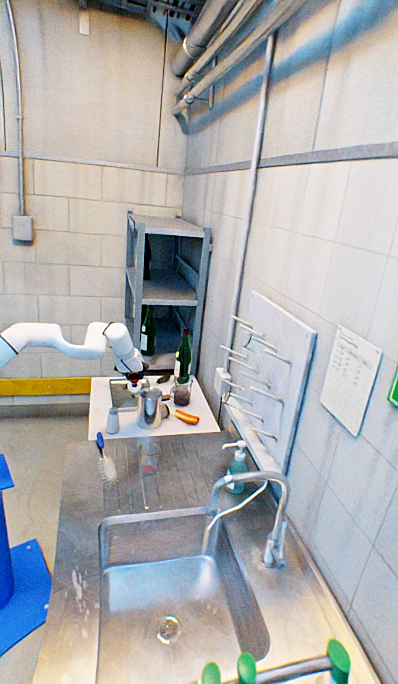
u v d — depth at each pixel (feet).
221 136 6.152
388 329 2.536
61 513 3.770
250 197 4.744
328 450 3.179
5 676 4.954
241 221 5.225
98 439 4.872
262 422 4.299
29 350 9.438
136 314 6.634
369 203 2.728
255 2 3.901
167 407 5.787
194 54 6.690
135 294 6.535
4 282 8.743
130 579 3.959
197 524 4.141
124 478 4.344
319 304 3.339
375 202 2.666
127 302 9.323
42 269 8.837
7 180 8.011
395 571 2.399
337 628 2.882
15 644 5.171
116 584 3.886
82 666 2.600
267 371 4.182
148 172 8.654
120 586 3.870
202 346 7.128
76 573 3.172
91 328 4.331
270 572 3.378
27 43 7.263
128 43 7.650
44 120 7.783
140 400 5.333
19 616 5.391
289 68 3.896
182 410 5.795
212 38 6.132
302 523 3.552
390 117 2.505
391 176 2.509
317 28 3.383
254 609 3.154
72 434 9.599
